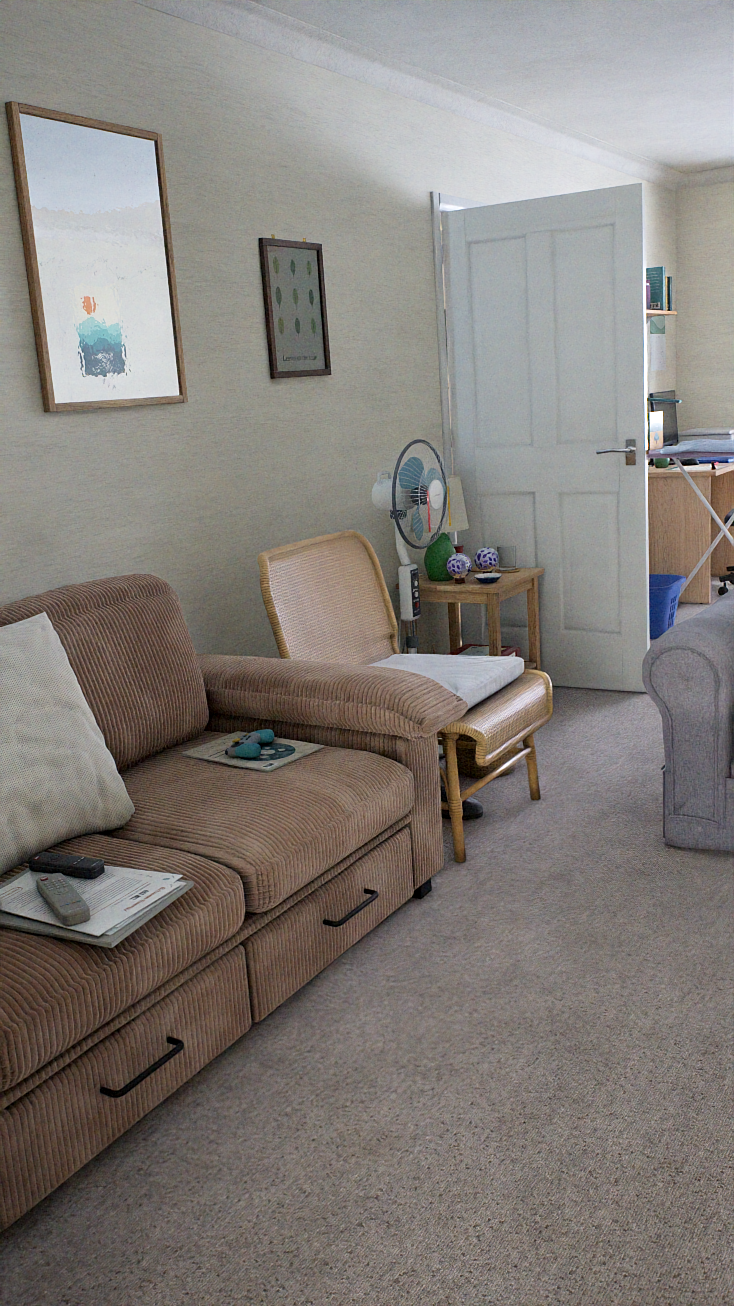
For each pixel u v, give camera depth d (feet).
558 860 10.381
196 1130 6.902
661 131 19.016
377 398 14.358
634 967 8.439
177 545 11.351
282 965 7.829
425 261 15.161
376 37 12.830
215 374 11.678
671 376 24.322
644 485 14.856
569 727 14.248
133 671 8.922
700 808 10.166
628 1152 6.452
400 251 14.604
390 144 14.239
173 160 10.954
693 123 18.554
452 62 14.046
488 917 9.375
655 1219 5.932
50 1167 6.108
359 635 12.030
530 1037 7.637
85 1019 6.085
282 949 7.823
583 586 15.598
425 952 8.869
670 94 16.464
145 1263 5.865
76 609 8.763
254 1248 5.918
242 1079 7.385
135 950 6.404
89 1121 6.328
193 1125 6.951
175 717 9.244
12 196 9.369
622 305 14.474
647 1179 6.228
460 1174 6.365
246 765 8.868
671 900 9.457
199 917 6.842
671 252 23.799
